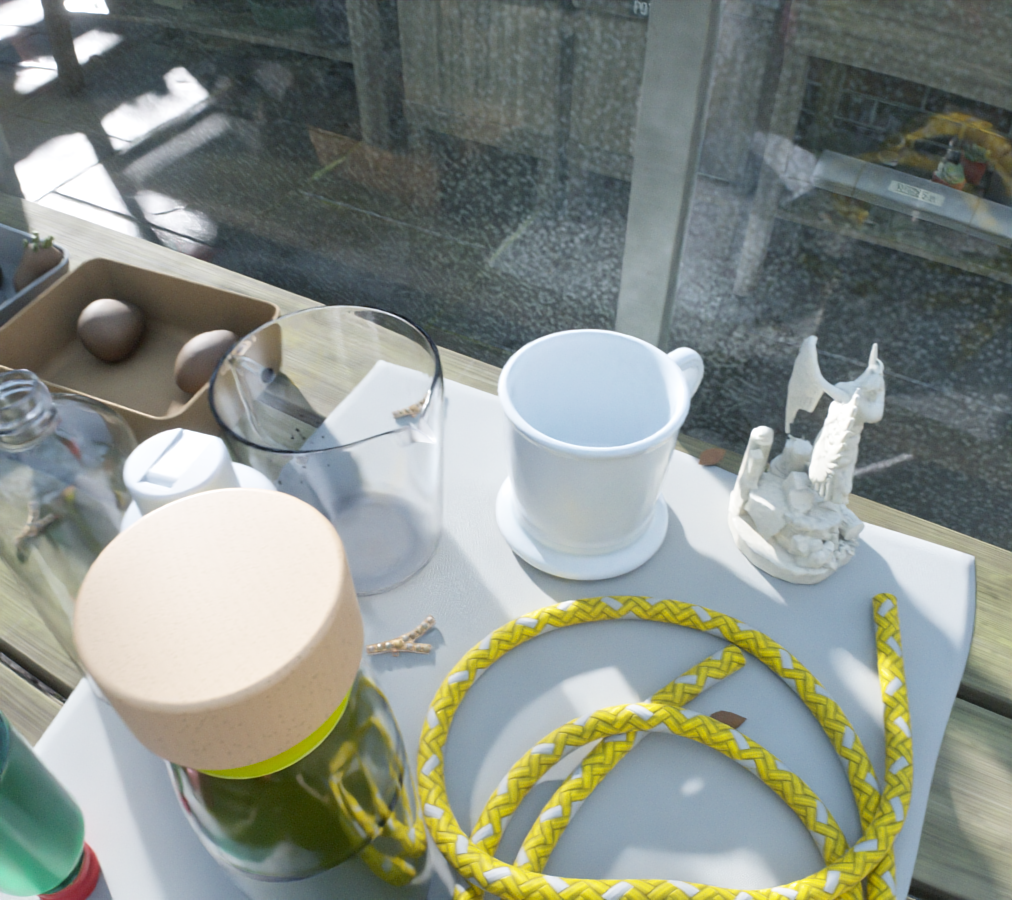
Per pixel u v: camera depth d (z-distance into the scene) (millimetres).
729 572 435
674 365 405
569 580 431
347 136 2466
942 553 443
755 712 383
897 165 1945
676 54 388
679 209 439
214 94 2669
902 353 1796
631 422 446
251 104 2616
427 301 1927
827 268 2008
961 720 379
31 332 523
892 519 459
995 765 363
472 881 312
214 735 179
